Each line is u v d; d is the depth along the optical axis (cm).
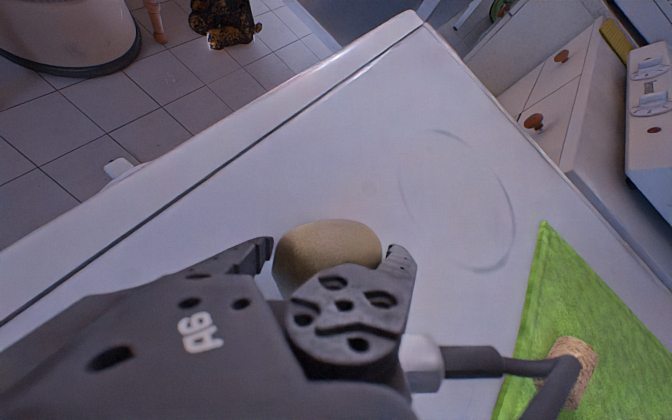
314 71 18.1
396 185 17.9
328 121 17.2
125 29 87.8
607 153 36.0
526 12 72.9
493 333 17.5
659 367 24.1
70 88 84.4
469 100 25.4
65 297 9.5
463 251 18.7
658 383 23.3
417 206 18.2
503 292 19.1
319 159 15.9
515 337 18.3
